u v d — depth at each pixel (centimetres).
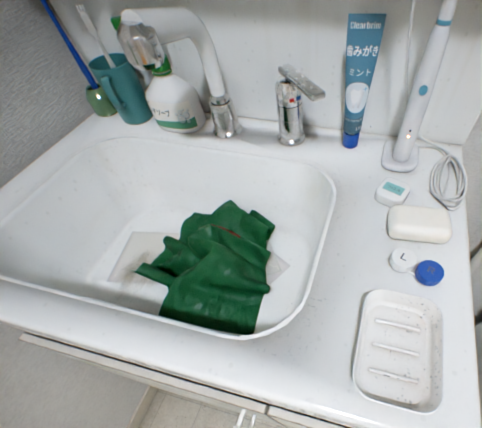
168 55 46.1
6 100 44.3
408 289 31.7
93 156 48.7
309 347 28.3
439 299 31.0
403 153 40.7
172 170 52.0
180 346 28.6
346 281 32.4
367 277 32.7
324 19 37.0
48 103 50.0
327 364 27.4
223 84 47.8
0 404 52.6
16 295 32.3
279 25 38.8
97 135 49.7
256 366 27.4
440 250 34.6
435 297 31.1
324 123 48.9
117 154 50.7
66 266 46.6
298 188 47.7
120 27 27.4
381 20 32.8
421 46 36.7
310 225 50.6
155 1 40.2
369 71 37.1
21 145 47.4
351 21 33.1
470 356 27.5
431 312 28.6
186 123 47.5
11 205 40.4
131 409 90.1
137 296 47.9
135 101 48.2
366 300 28.7
